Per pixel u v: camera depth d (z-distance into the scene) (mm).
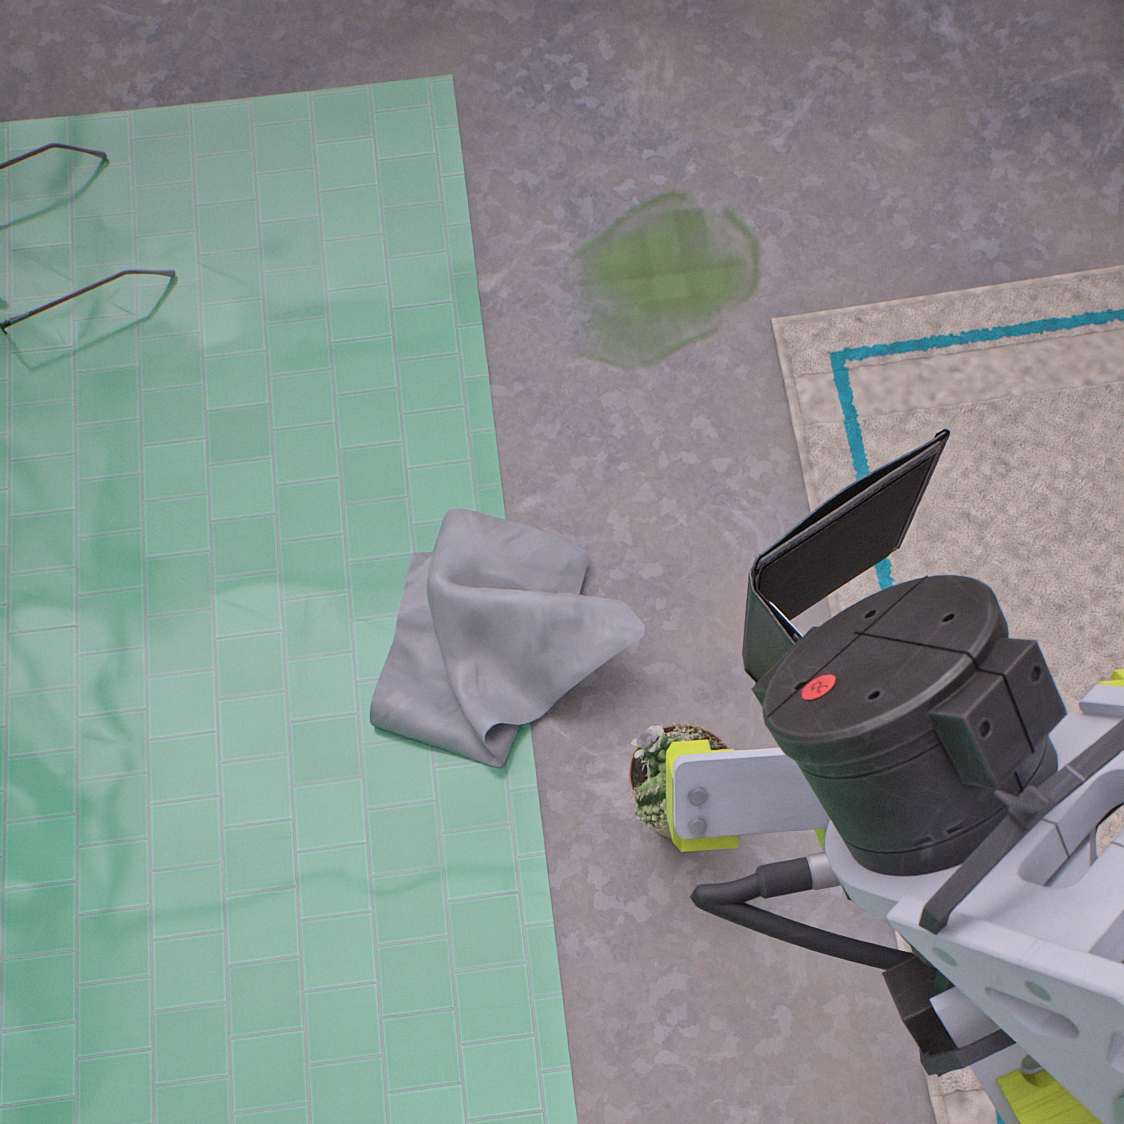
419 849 758
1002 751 248
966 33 941
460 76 945
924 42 940
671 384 857
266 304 886
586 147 921
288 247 900
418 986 732
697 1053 716
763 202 901
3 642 810
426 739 771
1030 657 244
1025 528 810
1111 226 885
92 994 736
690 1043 718
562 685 761
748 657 537
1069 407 836
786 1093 708
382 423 853
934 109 921
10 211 916
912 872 279
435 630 775
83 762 782
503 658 772
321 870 756
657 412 850
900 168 907
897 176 905
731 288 879
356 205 910
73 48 961
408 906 747
